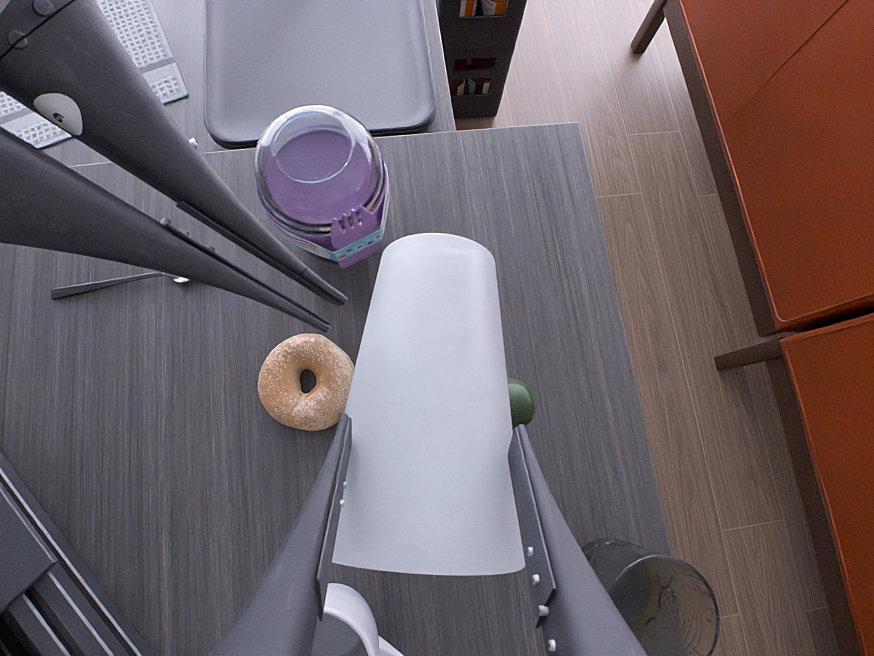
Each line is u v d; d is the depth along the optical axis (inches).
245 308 17.66
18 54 4.84
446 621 15.61
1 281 17.43
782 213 41.50
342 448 6.85
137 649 14.46
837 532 39.23
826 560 41.69
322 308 17.81
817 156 37.38
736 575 49.05
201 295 17.69
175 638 15.09
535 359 17.77
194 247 6.25
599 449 17.13
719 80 47.23
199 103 25.28
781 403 45.31
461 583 15.90
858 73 33.15
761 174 43.39
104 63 5.26
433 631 15.53
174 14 26.51
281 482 16.35
